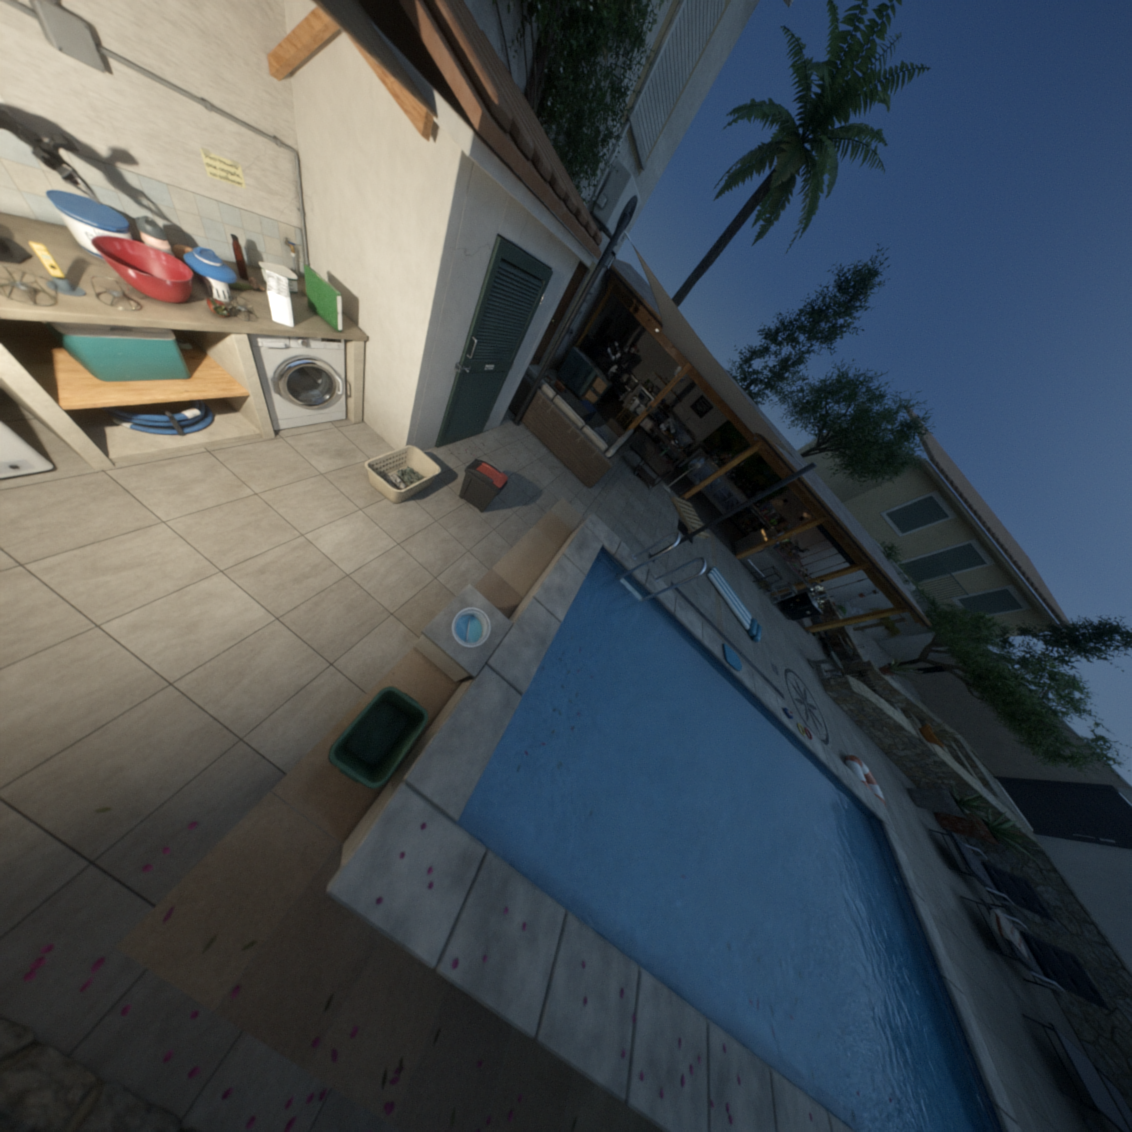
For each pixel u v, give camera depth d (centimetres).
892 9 519.2
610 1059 112.4
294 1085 95.3
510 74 200.4
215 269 137.9
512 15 182.1
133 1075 82.8
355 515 215.6
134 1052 84.5
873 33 550.0
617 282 538.7
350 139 141.8
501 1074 120.9
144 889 98.2
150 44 109.2
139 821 104.2
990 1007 363.9
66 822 96.4
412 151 133.1
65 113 106.7
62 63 100.6
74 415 148.4
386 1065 106.9
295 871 118.3
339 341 200.3
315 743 141.5
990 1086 228.7
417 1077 109.3
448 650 161.2
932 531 992.2
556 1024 109.1
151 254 127.4
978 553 963.9
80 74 103.9
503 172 137.5
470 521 280.6
